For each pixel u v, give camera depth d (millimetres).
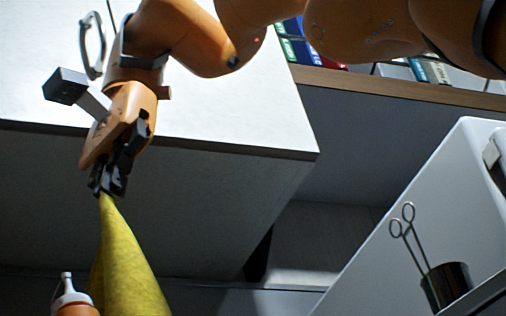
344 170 2406
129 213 2026
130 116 1648
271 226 2233
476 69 1343
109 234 1557
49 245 2037
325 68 2246
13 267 2057
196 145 1946
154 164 1952
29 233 2002
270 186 2064
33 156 1871
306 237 2385
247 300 2222
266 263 2241
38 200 1948
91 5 2032
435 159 1824
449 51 1321
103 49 1920
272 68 2118
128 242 1542
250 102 2041
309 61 2333
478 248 1726
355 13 1440
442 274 1612
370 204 2508
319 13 1467
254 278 2248
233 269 2211
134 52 1771
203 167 1987
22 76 1868
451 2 1266
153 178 1977
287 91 2096
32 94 1854
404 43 1509
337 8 1449
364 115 2300
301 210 2425
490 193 1716
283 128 2034
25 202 1944
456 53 1319
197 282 2197
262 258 2236
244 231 2137
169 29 1751
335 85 2227
